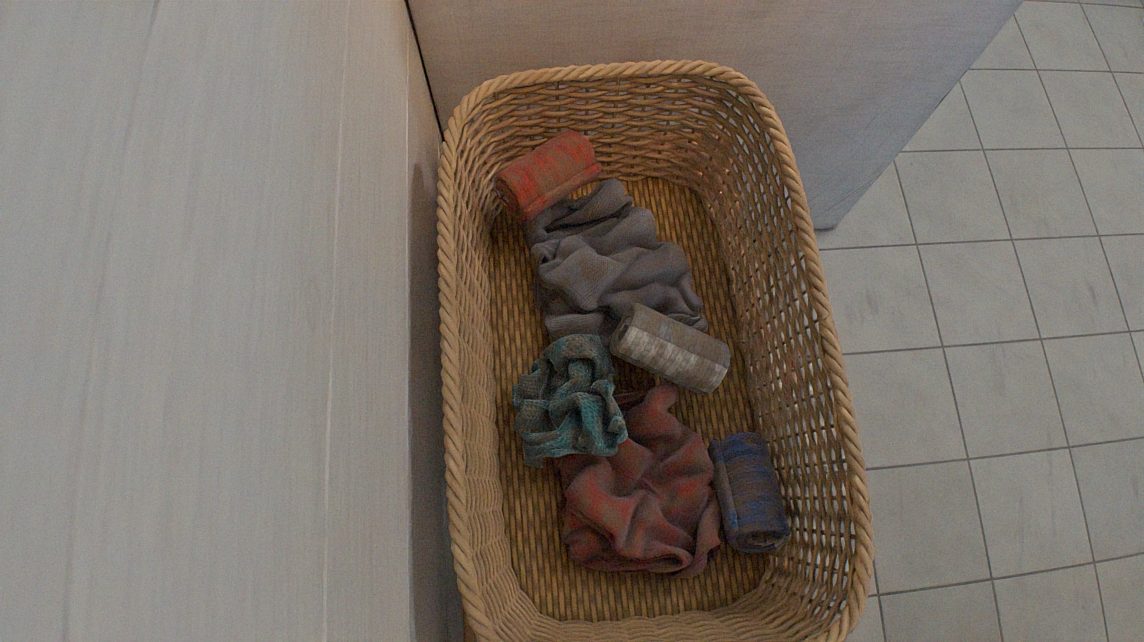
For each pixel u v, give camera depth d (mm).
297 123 339
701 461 634
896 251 1250
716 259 764
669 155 759
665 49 769
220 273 245
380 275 501
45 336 147
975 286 1227
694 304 681
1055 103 1362
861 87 854
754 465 624
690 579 655
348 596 369
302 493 313
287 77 326
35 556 137
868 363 1181
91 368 167
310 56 364
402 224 599
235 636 232
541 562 661
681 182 792
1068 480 1110
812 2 706
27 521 136
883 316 1209
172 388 206
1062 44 1416
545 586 654
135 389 186
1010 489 1107
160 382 199
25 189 142
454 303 567
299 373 321
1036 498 1101
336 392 376
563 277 688
